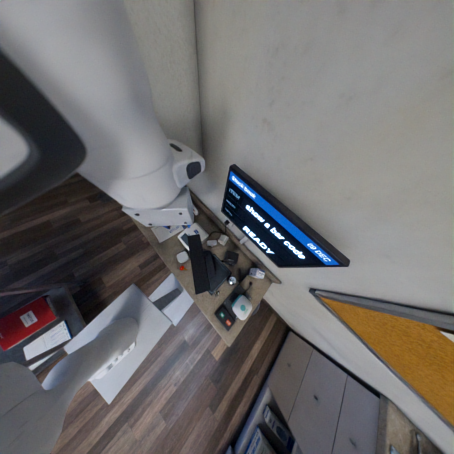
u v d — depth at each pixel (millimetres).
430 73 101
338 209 222
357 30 112
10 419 189
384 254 212
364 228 210
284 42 147
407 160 136
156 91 230
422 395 359
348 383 722
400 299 240
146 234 715
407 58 104
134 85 57
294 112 182
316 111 165
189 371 1070
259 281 720
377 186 166
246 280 708
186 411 961
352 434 587
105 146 64
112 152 68
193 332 1202
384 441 510
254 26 157
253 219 354
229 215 466
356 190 186
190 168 139
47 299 927
